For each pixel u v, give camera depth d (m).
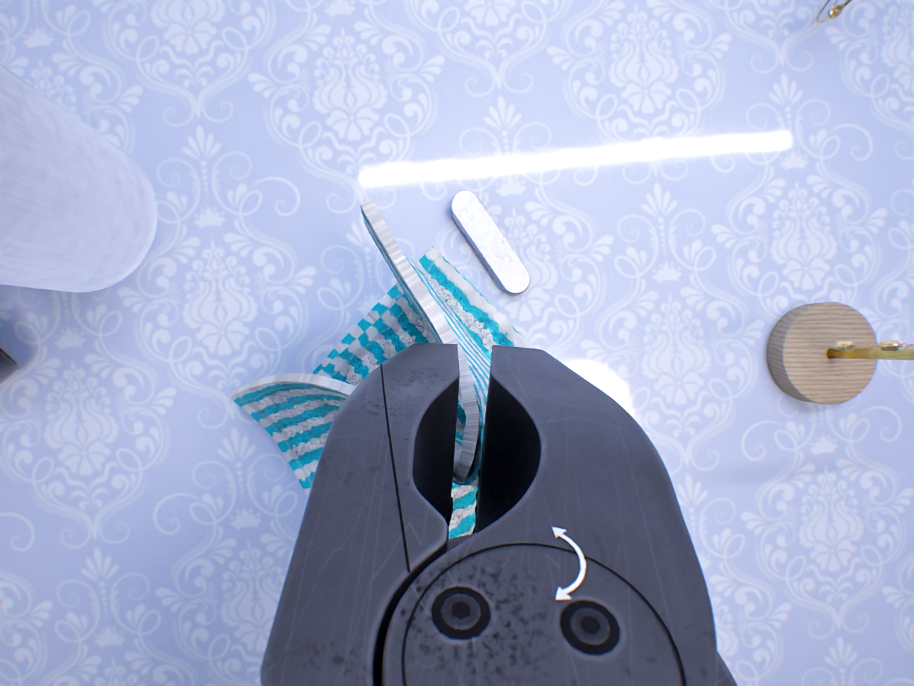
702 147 0.326
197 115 0.311
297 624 0.077
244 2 0.312
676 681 0.074
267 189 0.314
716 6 0.325
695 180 0.326
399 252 0.176
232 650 0.316
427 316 0.175
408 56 0.317
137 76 0.309
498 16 0.319
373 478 0.102
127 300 0.311
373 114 0.316
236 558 0.315
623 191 0.324
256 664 0.316
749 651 0.331
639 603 0.083
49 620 0.310
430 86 0.317
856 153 0.330
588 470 0.107
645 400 0.326
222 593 0.315
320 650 0.075
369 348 0.309
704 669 0.075
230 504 0.315
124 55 0.309
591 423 0.121
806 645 0.332
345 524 0.093
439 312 0.174
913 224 0.333
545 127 0.321
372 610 0.080
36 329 0.308
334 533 0.091
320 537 0.090
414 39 0.317
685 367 0.327
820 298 0.330
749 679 0.331
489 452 0.150
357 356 0.309
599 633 0.078
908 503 0.334
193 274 0.312
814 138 0.329
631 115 0.323
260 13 0.312
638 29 0.323
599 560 0.090
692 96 0.325
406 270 0.176
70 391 0.310
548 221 0.322
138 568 0.312
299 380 0.259
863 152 0.331
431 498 0.144
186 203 0.312
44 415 0.309
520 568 0.088
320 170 0.315
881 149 0.331
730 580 0.329
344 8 0.315
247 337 0.314
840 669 0.334
